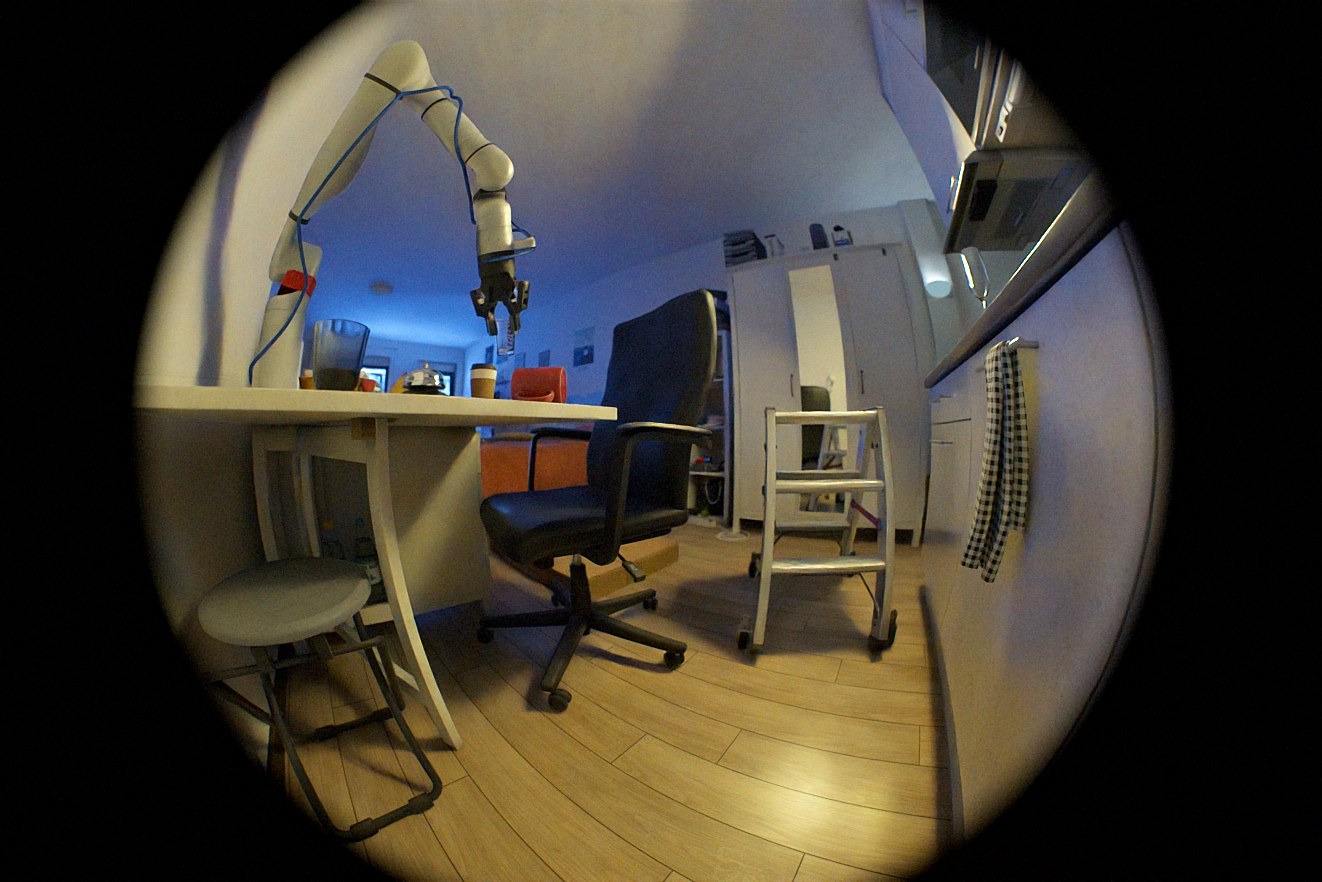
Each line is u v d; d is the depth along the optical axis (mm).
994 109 250
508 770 376
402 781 260
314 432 483
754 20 634
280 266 282
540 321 4572
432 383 389
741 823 273
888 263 1529
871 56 653
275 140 212
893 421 1592
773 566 896
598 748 481
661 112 1315
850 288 1706
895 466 1582
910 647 671
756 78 990
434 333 5135
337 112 430
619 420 1091
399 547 784
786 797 313
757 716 566
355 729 328
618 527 673
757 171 1811
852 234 2087
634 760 451
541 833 244
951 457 705
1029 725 102
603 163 1784
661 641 814
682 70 990
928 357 1821
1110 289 81
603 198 2212
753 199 2164
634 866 199
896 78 598
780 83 993
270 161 235
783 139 1438
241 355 390
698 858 211
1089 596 98
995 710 172
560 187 2011
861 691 562
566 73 971
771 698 624
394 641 710
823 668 704
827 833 212
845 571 810
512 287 559
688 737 520
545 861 191
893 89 689
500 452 2043
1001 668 205
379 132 972
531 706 595
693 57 898
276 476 558
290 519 617
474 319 4759
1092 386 125
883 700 502
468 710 527
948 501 704
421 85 271
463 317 4595
